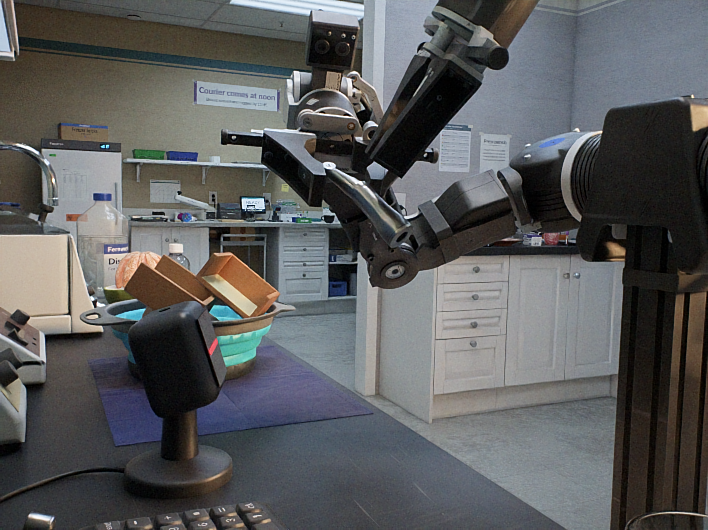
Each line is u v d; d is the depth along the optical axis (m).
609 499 2.663
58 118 6.056
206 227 6.056
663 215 0.607
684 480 0.655
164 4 5.725
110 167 5.682
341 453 0.649
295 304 6.556
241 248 6.868
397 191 3.930
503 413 3.696
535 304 3.712
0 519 0.508
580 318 3.864
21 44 5.885
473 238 0.780
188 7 5.792
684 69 3.656
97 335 1.160
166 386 0.544
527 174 0.759
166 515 0.468
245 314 0.885
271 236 6.569
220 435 0.690
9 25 1.082
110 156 5.674
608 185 0.662
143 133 6.368
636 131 0.631
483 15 0.427
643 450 0.662
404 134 0.458
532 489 2.731
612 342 3.978
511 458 3.052
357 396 0.837
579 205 0.717
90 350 1.049
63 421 0.724
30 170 6.000
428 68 0.447
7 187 5.938
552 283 3.749
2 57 1.243
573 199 0.718
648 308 0.653
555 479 2.837
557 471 2.921
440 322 3.459
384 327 3.917
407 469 0.615
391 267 0.770
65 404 0.782
